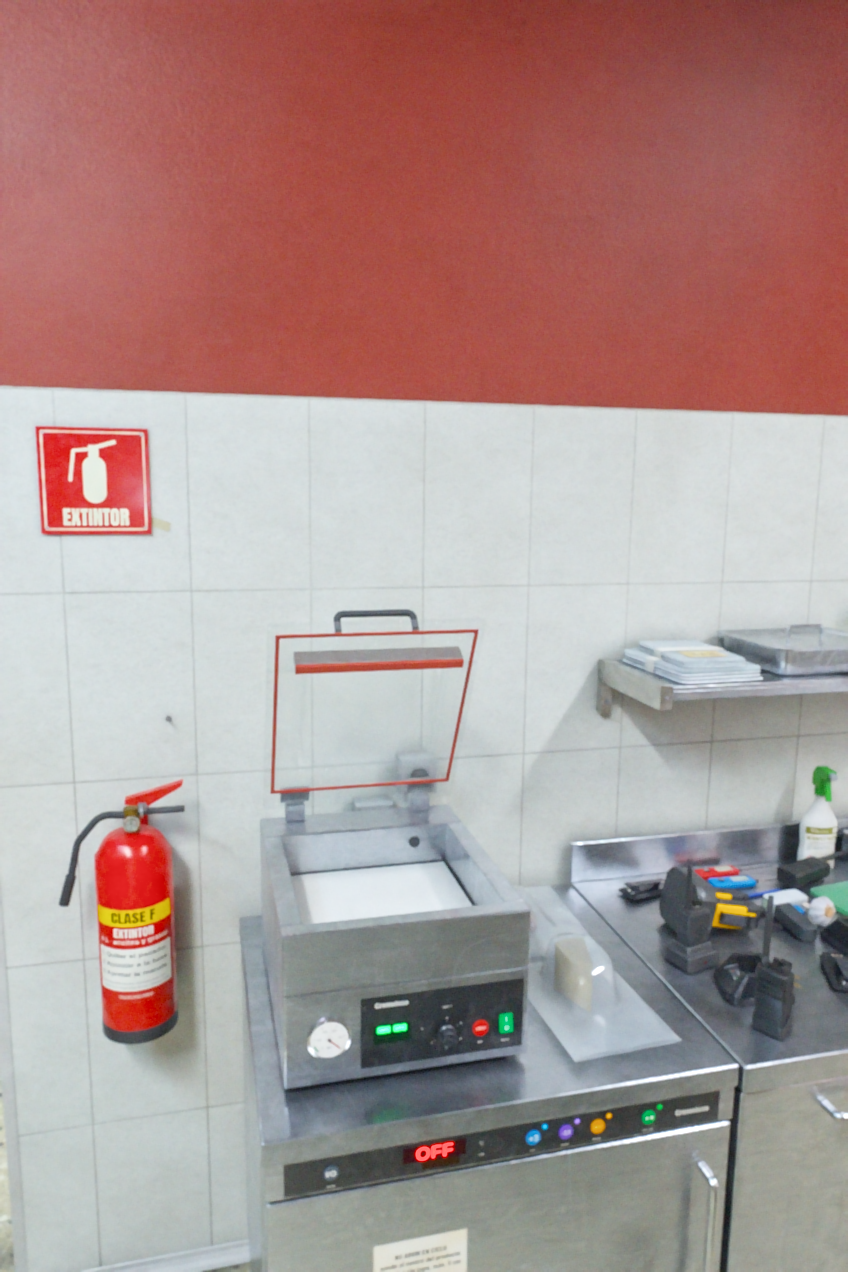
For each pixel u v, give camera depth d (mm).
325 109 1782
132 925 1761
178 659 1877
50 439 1742
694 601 2153
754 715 2246
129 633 1844
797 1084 1517
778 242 2064
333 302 1845
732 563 2161
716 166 1999
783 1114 1518
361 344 1872
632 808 2203
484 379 1948
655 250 1995
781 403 2133
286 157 1778
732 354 2081
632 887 2061
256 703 1933
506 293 1929
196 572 1857
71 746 1853
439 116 1837
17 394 1723
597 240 1959
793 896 2002
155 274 1754
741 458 2122
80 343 1742
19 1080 1938
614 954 1821
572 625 2085
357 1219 1348
